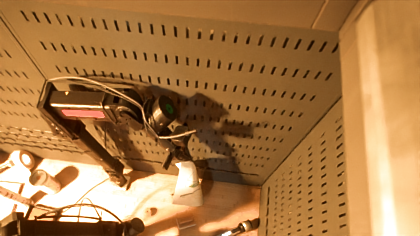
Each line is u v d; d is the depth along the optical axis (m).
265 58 0.383
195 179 0.679
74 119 0.547
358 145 0.153
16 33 0.405
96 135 0.705
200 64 0.412
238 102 0.487
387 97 0.109
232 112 0.520
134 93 0.445
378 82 0.115
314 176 0.492
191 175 0.653
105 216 0.878
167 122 0.458
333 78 0.400
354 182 0.151
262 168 0.756
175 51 0.394
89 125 0.657
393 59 0.112
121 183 0.870
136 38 0.381
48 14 0.364
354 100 0.164
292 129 0.546
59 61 0.451
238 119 0.540
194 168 0.639
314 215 0.470
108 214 0.880
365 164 0.144
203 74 0.431
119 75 0.463
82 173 0.928
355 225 0.145
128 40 0.387
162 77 0.452
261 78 0.421
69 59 0.443
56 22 0.375
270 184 0.785
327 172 0.445
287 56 0.374
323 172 0.459
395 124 0.103
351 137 0.161
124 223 0.623
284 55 0.373
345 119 0.171
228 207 0.885
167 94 0.495
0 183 0.901
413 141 0.096
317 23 0.194
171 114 0.453
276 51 0.368
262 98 0.467
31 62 0.463
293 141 0.591
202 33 0.358
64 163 0.941
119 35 0.381
